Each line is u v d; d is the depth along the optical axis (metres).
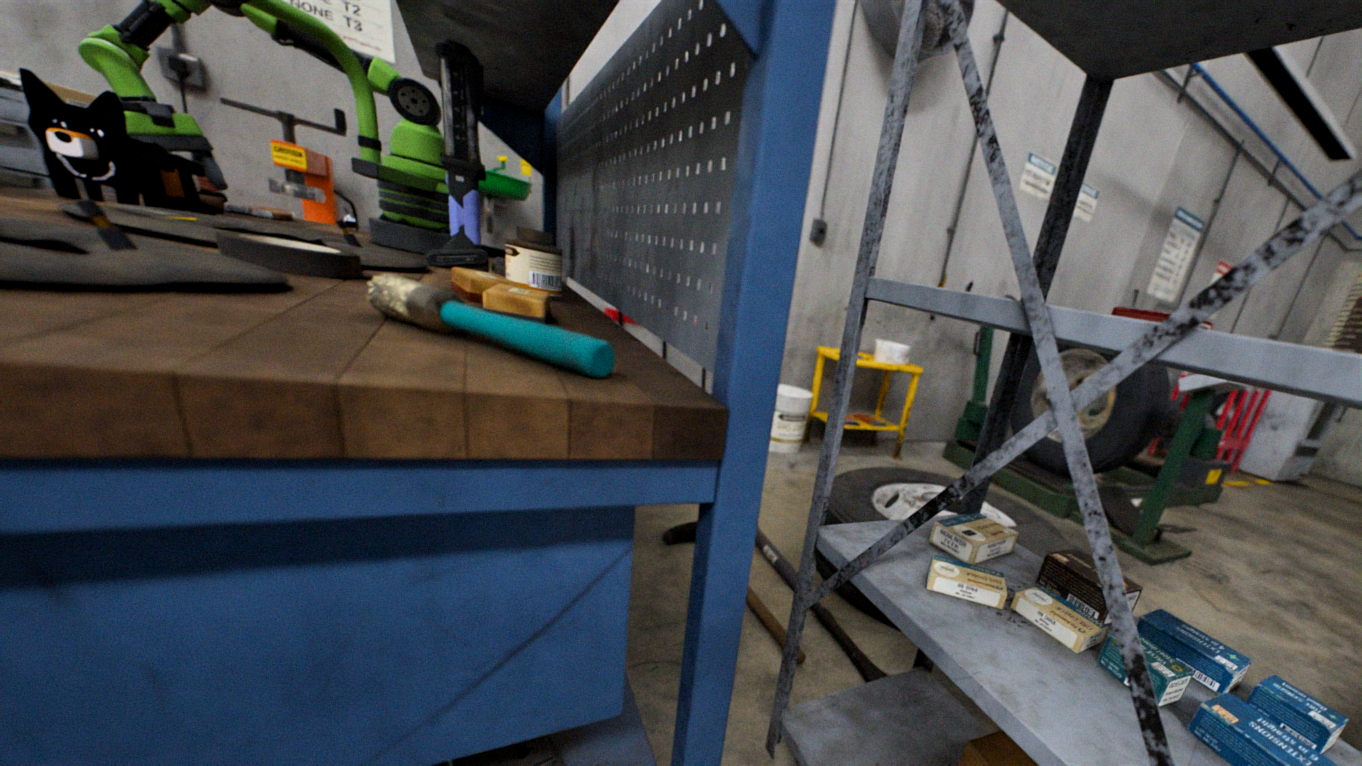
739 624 0.523
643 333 2.805
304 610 0.368
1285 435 6.089
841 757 1.043
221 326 0.334
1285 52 3.219
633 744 0.845
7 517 0.247
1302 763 0.565
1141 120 4.254
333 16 1.838
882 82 2.984
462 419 0.323
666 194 0.647
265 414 0.274
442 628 0.422
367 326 0.415
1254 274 0.403
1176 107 4.423
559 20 0.767
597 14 0.717
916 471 2.401
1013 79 3.448
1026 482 3.347
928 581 0.837
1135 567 2.671
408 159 1.036
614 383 0.413
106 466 0.258
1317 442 6.447
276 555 0.348
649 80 0.690
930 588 0.838
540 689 0.491
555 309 0.736
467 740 0.471
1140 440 3.056
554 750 0.790
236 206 1.043
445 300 0.432
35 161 1.289
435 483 0.336
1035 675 0.686
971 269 3.881
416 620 0.410
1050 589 0.919
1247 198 5.595
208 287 0.405
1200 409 2.594
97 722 0.331
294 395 0.278
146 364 0.252
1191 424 2.629
